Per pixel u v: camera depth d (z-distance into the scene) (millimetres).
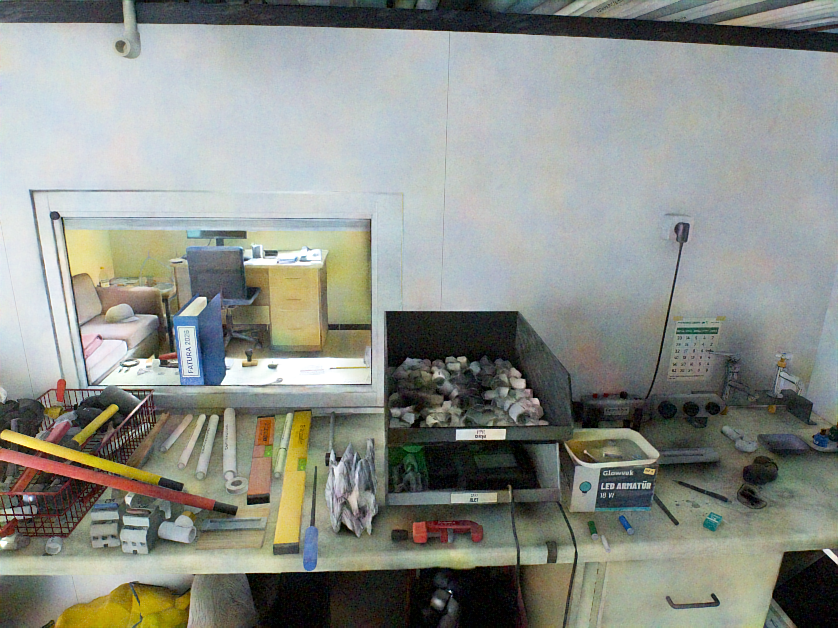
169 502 1215
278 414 1683
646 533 1195
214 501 1199
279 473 1361
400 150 1490
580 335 1681
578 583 1303
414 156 1497
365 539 1163
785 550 1194
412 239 1562
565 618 1201
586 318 1667
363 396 1697
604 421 1684
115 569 1090
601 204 1570
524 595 1758
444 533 1156
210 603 1242
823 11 1212
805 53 1485
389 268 1588
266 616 1867
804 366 1768
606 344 1696
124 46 1195
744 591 1271
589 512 1263
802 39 1472
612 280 1638
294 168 1485
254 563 1107
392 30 1403
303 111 1445
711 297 1675
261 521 1182
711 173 1565
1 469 1228
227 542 1127
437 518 1234
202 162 1464
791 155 1565
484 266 1599
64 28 1348
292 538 1129
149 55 1380
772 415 1737
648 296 1660
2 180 1440
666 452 1487
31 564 1074
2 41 1345
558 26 1424
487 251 1587
